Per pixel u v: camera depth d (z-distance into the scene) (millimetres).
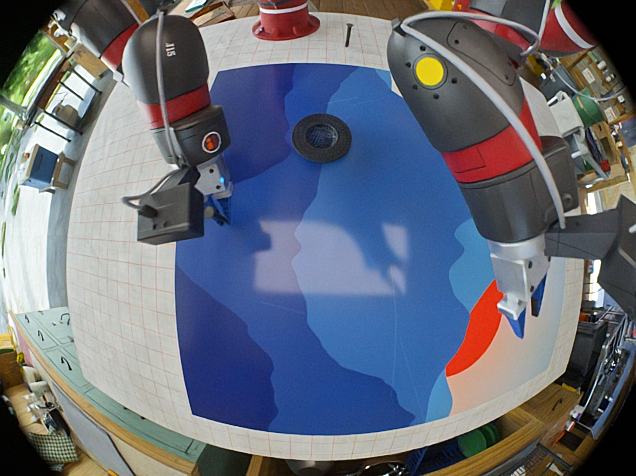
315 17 396
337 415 326
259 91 378
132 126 377
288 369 334
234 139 368
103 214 357
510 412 466
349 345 338
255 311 343
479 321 340
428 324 341
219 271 348
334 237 353
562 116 444
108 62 118
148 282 345
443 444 581
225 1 996
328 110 373
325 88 378
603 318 515
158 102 135
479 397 323
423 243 353
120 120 380
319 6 1486
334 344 339
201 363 333
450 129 99
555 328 333
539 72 1301
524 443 230
